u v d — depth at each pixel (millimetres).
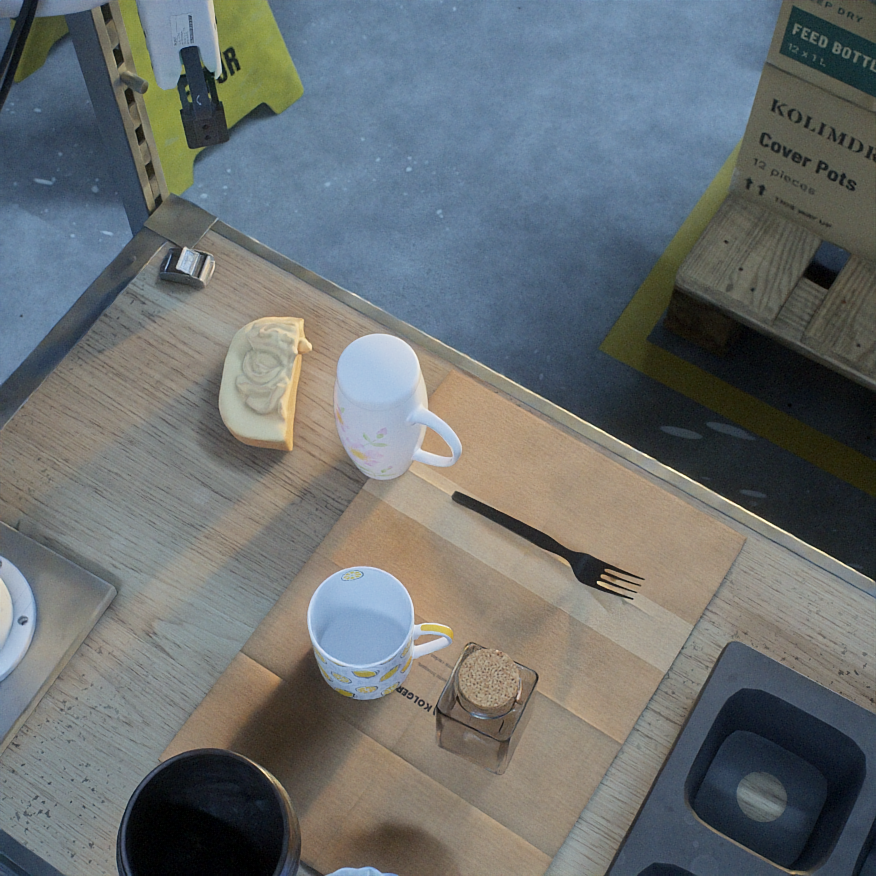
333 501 1238
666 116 2265
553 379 2045
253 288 1339
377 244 2152
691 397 2032
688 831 1054
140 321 1322
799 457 1989
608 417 2017
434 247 2150
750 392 2036
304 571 1204
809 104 1805
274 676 1162
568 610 1188
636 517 1227
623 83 2296
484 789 1120
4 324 2086
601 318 2093
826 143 1839
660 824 1057
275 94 2236
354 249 2148
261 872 1035
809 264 1985
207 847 1051
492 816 1110
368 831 1105
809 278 2125
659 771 1079
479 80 2299
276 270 1348
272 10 2366
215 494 1241
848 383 2043
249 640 1176
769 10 2368
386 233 2161
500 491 1238
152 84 2056
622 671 1164
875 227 1903
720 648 1178
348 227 2166
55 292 2111
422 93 2286
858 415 2020
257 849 1044
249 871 1040
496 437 1262
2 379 2044
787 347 2071
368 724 1144
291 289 1338
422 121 2260
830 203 1919
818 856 1063
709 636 1183
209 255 1342
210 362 1302
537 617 1185
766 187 1969
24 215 2175
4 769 1131
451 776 1125
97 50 1190
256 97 2210
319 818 1109
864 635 1183
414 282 2121
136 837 1012
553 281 2122
